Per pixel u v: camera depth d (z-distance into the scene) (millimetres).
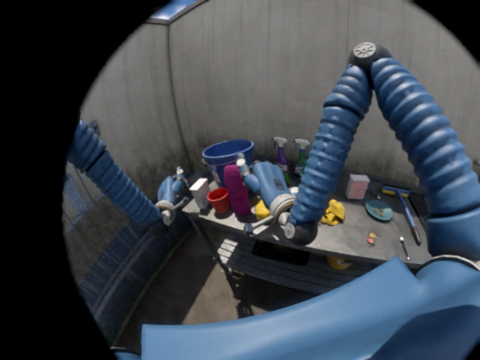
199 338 92
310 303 132
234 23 508
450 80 396
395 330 64
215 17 464
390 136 781
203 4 364
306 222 325
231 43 612
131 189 244
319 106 804
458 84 379
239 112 942
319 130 278
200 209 717
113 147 551
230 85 819
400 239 574
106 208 569
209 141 1159
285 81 749
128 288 710
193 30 521
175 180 545
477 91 316
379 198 814
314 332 106
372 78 194
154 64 582
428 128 141
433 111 134
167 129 999
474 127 468
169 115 966
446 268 114
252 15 468
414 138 165
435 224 153
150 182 961
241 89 829
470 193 109
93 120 322
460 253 119
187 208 719
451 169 126
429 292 113
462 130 533
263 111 906
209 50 648
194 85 842
